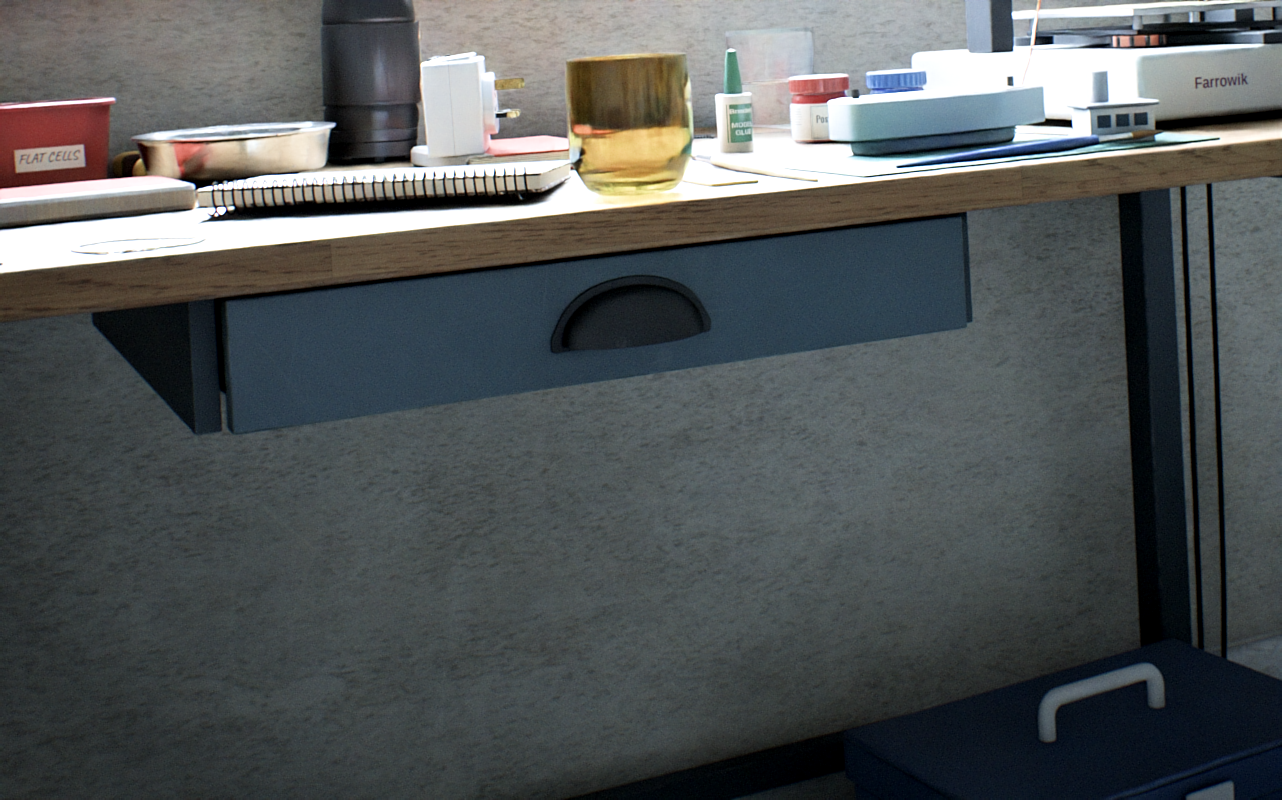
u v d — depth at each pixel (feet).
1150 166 4.192
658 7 5.886
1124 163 4.161
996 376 6.431
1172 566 6.388
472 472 5.620
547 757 5.722
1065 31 5.364
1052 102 5.049
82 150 4.654
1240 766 4.911
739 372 6.007
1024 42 5.490
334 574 5.439
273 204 3.817
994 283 6.428
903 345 6.271
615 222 3.633
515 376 3.579
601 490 5.800
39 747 5.089
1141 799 4.742
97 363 5.156
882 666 6.234
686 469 5.925
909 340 6.281
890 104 4.350
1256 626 6.925
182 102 5.256
